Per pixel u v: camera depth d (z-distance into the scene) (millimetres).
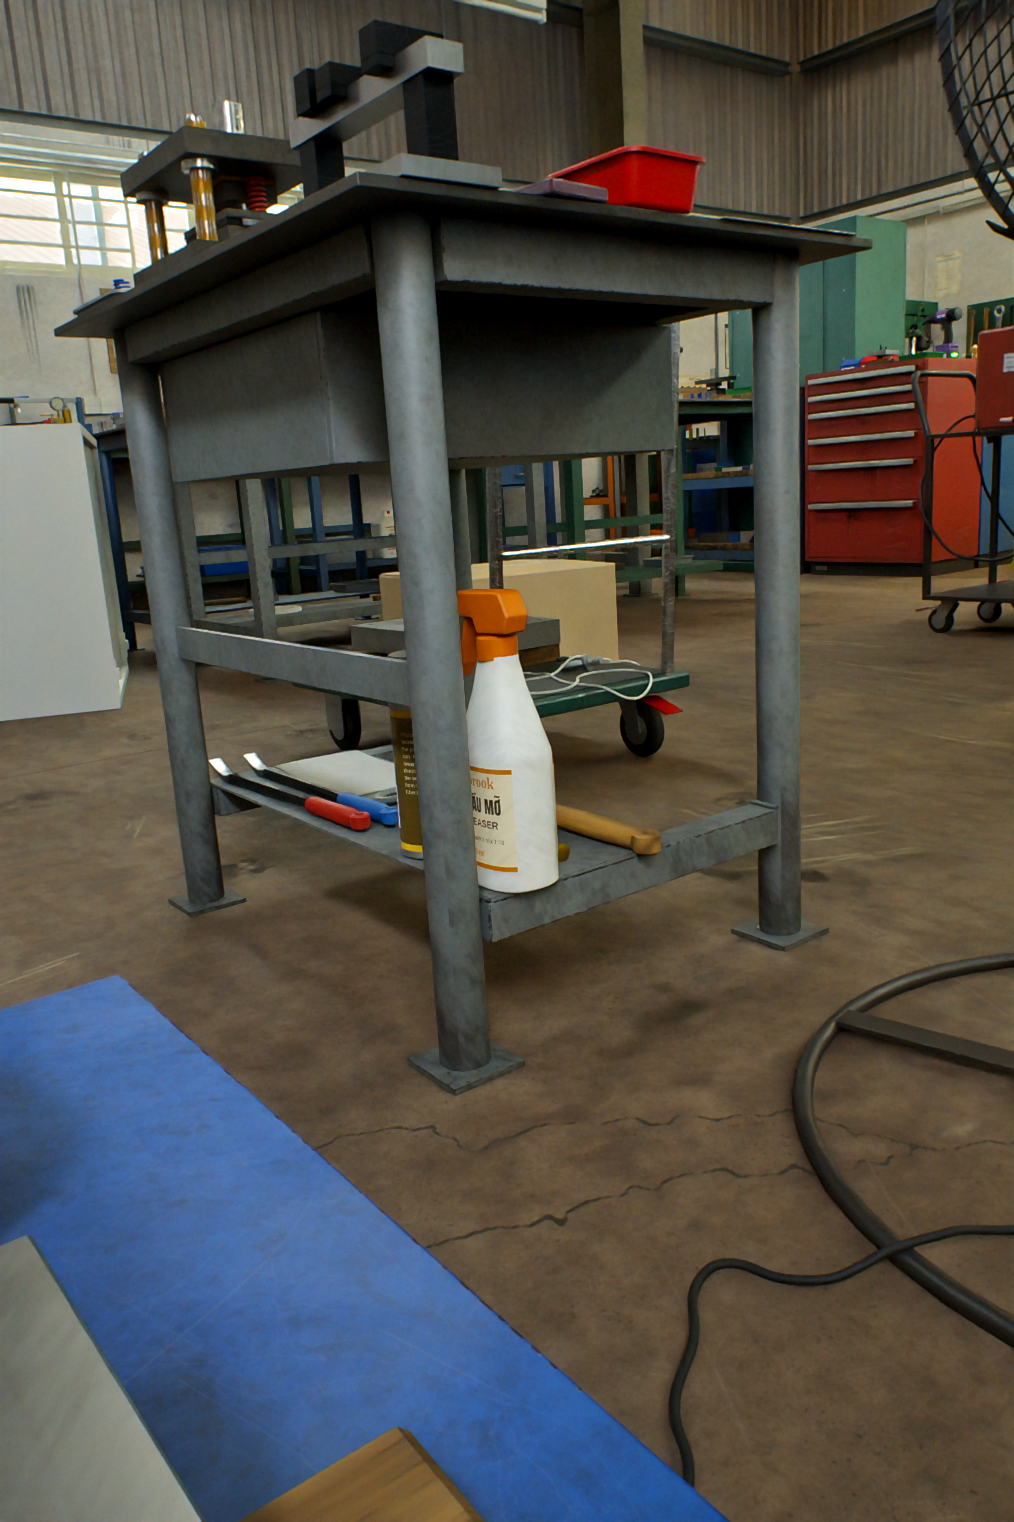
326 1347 307
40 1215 373
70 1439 181
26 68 5773
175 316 1223
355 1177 898
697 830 1202
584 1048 1082
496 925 1036
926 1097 962
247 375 1191
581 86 7852
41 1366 197
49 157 5444
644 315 1287
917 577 5425
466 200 860
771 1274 752
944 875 1477
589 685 2044
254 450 1210
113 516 4330
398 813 1160
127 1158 403
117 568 4373
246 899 1550
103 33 5966
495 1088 1019
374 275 919
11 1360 199
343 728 2392
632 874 1134
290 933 1418
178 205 6205
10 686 3041
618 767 2146
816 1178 861
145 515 1408
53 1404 189
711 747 2259
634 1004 1167
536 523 3975
